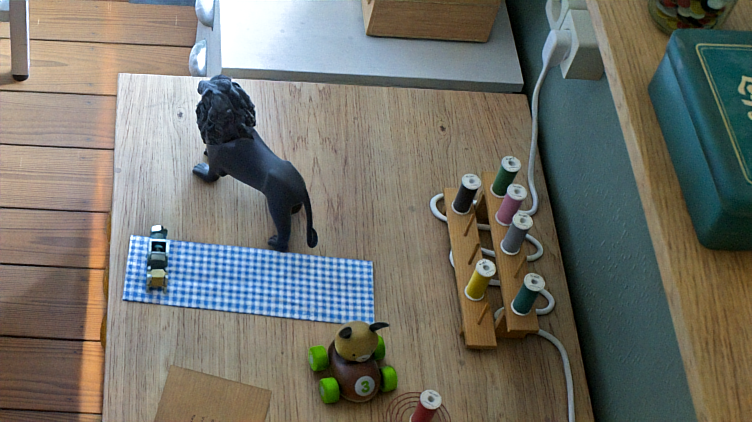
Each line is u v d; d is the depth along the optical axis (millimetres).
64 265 2517
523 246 1571
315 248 1642
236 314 1580
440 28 1850
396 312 1582
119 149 1743
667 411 1333
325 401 1491
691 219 1012
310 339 1558
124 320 1575
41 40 2900
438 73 1834
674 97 1047
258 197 1693
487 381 1521
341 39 1874
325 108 1790
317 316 1576
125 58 2861
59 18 2939
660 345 1362
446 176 1716
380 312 1582
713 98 1006
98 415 2314
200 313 1581
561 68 1596
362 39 1875
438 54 1857
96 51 2874
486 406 1500
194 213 1676
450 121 1777
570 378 1514
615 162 1519
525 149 1746
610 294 1513
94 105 2775
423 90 1813
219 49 1890
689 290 972
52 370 2371
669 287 985
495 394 1510
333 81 1847
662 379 1351
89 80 2820
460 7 1814
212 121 1602
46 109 2767
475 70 1838
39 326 2430
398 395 1510
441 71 1836
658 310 1373
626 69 1119
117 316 1578
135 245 1641
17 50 2740
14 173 2658
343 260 1627
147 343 1555
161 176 1714
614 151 1523
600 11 1164
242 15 1904
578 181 1641
